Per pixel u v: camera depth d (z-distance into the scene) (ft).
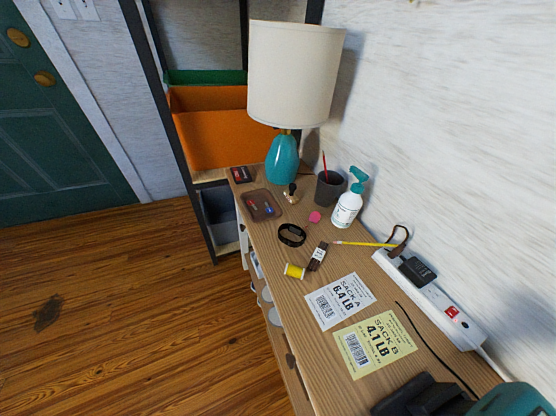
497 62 0.892
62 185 4.346
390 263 1.477
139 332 3.268
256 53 1.323
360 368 1.096
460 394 0.884
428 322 1.298
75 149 3.966
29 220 4.601
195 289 3.835
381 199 1.677
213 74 3.738
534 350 1.001
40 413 2.561
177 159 2.239
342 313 1.297
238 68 4.031
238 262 4.317
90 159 4.200
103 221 4.856
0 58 2.854
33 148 3.706
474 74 0.970
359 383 1.052
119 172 4.600
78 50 3.063
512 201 0.950
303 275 1.388
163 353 3.093
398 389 1.019
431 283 1.382
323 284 1.435
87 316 3.380
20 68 2.974
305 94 1.383
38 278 3.773
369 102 1.564
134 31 1.434
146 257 4.247
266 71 1.334
